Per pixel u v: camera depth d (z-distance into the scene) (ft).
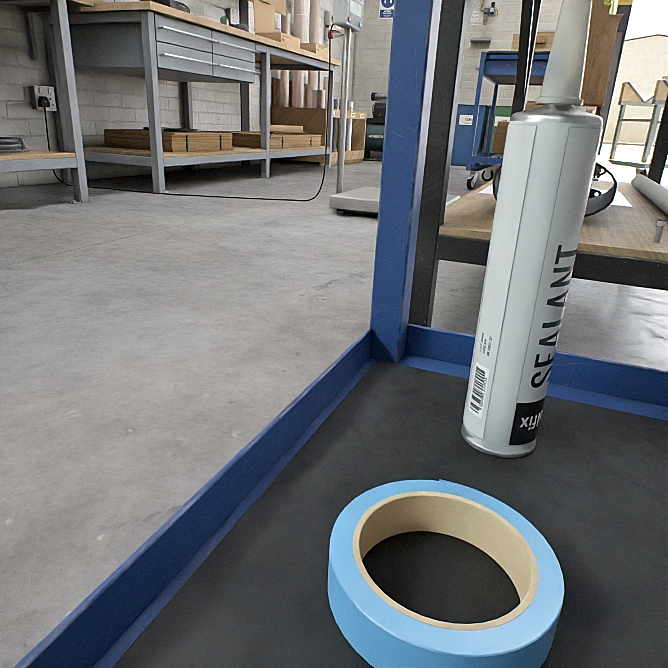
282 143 13.380
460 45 2.440
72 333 3.375
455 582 0.833
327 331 3.617
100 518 1.856
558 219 0.973
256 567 0.842
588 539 0.936
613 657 0.726
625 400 1.452
